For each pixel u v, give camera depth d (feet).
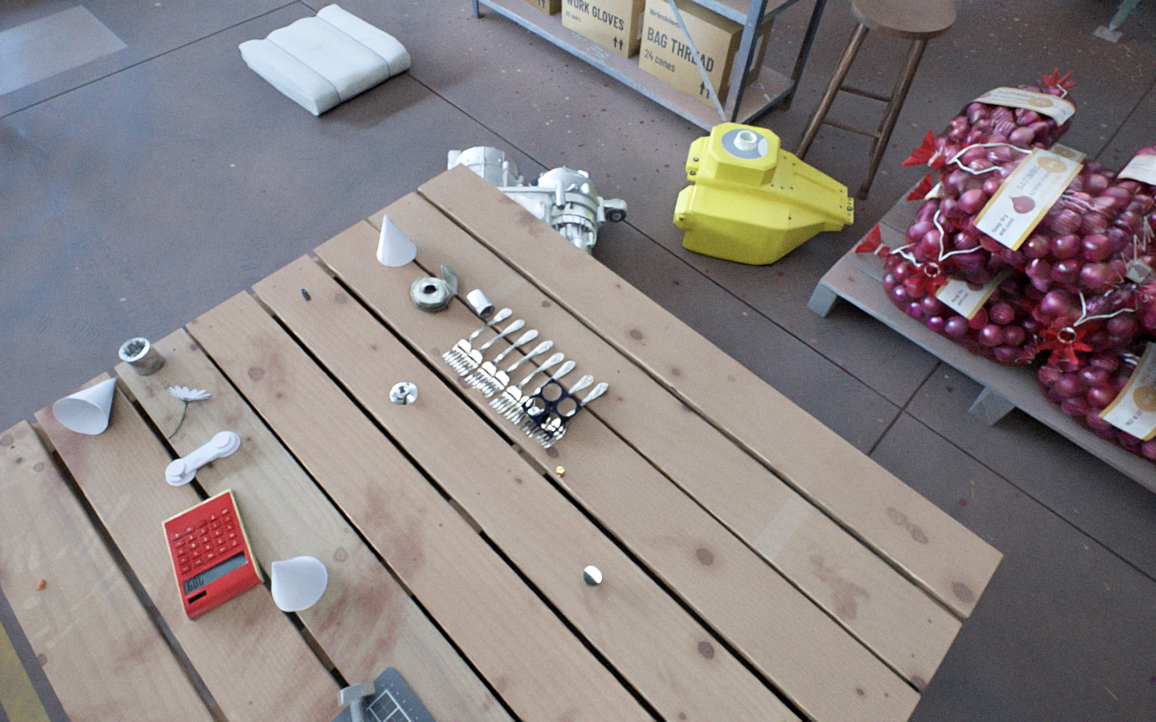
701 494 3.047
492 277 3.790
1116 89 9.264
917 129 8.589
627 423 3.255
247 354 3.429
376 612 2.705
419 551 2.856
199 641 2.620
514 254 3.896
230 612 2.686
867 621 2.739
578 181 6.612
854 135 8.476
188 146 7.976
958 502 5.561
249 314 3.582
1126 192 4.736
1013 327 5.517
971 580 2.851
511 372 3.409
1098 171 6.648
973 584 2.841
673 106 8.139
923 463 5.765
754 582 2.819
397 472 3.068
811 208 6.665
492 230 4.007
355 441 3.155
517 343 3.482
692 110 8.039
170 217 7.264
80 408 3.158
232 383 3.752
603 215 6.671
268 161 7.857
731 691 2.571
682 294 6.822
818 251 7.241
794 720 2.519
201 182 7.609
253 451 3.109
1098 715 4.650
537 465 3.176
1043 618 5.026
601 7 8.416
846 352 6.446
